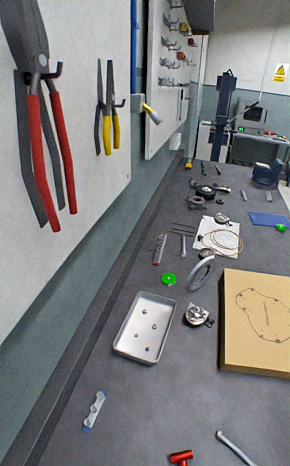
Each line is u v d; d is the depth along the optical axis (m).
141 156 0.773
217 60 3.216
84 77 0.287
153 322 0.587
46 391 0.372
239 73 3.232
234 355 0.466
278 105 3.321
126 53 0.395
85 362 0.482
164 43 0.637
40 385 0.365
